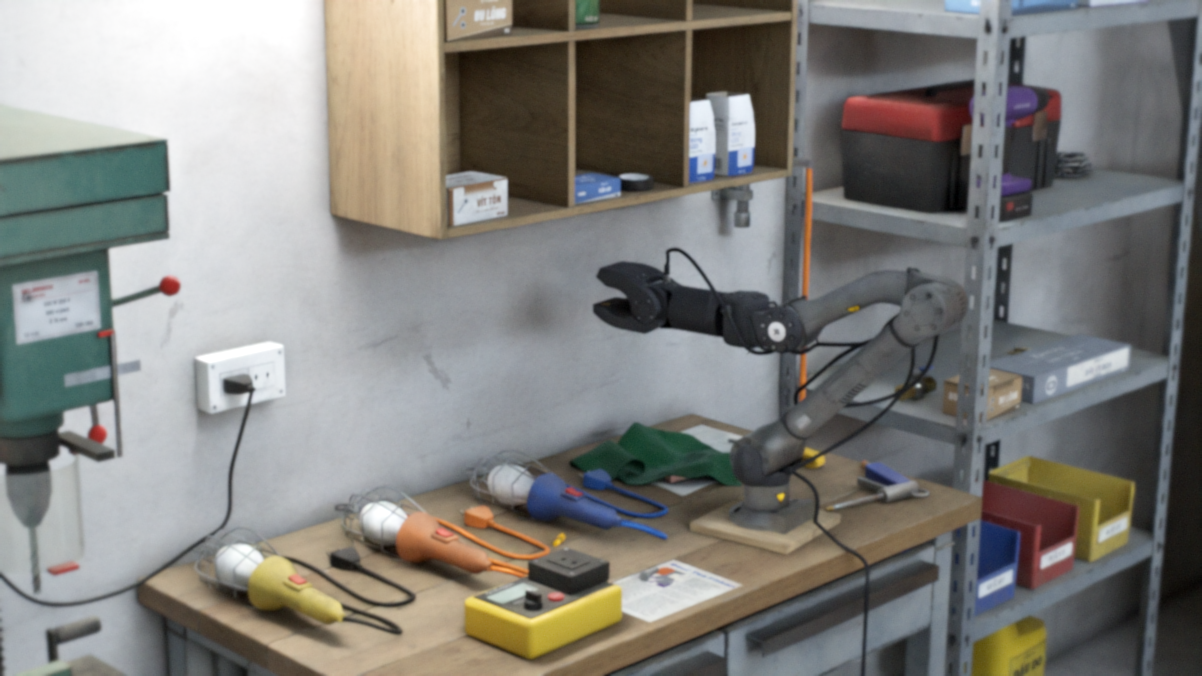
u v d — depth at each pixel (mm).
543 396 3031
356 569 2580
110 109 2391
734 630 2554
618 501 2850
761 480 2668
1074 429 4233
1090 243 4132
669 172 2832
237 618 2416
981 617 3317
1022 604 3385
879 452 3717
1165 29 4187
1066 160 3550
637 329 2756
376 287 2748
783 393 3449
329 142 2633
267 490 2678
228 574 2457
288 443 2688
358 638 2358
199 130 2488
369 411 2782
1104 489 3686
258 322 2613
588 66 2915
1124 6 3250
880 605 2729
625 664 2365
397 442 2832
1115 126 4114
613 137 2903
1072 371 3390
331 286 2690
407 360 2816
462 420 2917
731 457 2693
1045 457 4167
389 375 2797
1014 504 3604
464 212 2539
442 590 2510
